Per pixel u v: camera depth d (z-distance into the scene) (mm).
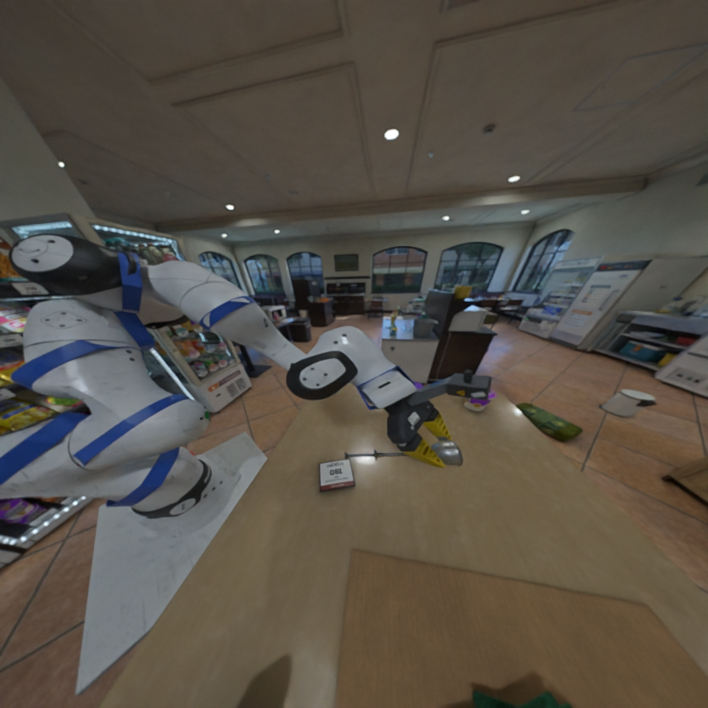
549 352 3046
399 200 3447
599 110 1697
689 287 2384
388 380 279
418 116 1713
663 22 1115
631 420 1575
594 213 3592
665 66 1350
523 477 427
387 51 1223
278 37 1141
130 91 1433
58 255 225
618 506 990
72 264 230
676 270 2293
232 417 1727
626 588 272
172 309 358
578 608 255
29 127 1063
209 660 227
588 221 3690
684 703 197
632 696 201
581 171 2674
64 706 548
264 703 203
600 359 2744
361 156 2240
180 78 1340
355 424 598
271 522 357
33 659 619
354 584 279
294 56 1238
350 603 263
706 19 1107
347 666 220
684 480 1025
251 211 3838
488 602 261
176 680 216
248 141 1962
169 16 1041
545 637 235
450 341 1831
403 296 6778
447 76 1382
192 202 3360
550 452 486
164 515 339
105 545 372
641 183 2885
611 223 3298
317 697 205
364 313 7259
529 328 4051
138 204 3387
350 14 1050
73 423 248
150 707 202
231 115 1657
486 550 313
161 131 1809
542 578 283
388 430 288
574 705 197
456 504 378
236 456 558
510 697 202
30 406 935
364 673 216
